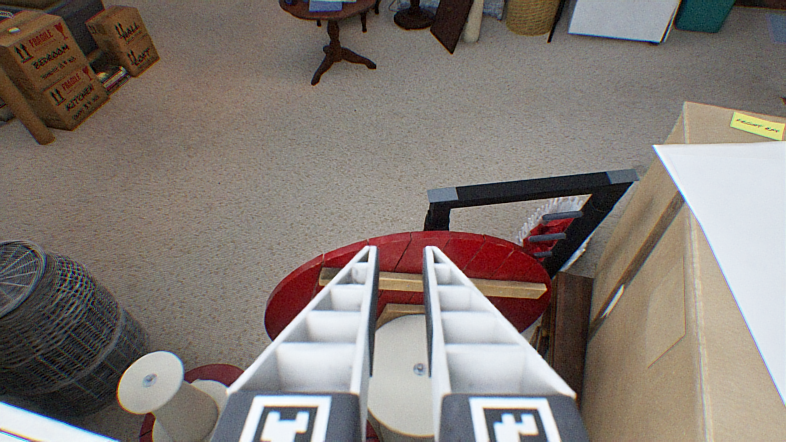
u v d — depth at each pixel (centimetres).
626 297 85.4
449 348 12.4
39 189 204.9
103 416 137.9
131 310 162.3
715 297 55.6
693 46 280.9
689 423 49.6
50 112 226.1
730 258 59.3
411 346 103.6
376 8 315.4
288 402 10.6
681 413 52.0
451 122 233.6
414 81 260.2
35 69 210.9
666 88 250.8
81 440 50.5
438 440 11.6
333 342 14.3
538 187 84.9
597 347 96.0
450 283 16.7
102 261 177.2
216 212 193.7
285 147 222.2
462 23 267.2
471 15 275.8
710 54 274.1
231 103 248.2
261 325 157.4
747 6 316.2
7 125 237.5
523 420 10.2
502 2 300.0
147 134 230.8
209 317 159.8
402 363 100.9
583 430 10.0
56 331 115.3
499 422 10.1
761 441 44.8
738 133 76.7
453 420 10.2
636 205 96.2
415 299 107.7
